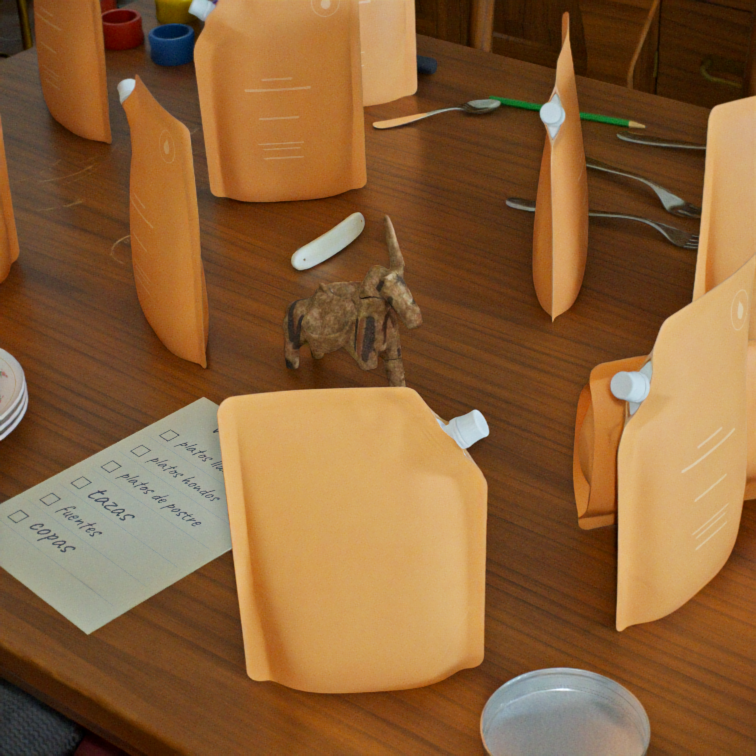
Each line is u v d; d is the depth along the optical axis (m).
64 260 1.423
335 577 0.935
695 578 1.025
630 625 1.023
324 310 1.228
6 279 1.401
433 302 1.344
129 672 1.006
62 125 1.645
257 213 1.480
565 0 3.263
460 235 1.433
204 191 1.518
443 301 1.345
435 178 1.522
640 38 1.937
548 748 0.942
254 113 1.446
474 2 2.040
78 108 1.594
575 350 1.278
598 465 1.040
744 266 0.978
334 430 0.898
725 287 0.966
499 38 3.404
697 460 0.981
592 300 1.337
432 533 0.928
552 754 0.938
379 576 0.935
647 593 1.008
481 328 1.309
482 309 1.332
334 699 0.981
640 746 0.941
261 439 0.899
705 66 3.107
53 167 1.570
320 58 1.431
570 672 0.972
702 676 0.985
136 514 1.131
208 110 1.461
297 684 0.983
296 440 0.900
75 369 1.283
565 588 1.053
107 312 1.350
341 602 0.943
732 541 1.052
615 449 1.032
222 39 1.425
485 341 1.293
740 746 0.938
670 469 0.968
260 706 0.978
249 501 0.920
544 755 0.938
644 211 1.455
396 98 1.665
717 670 0.988
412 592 0.942
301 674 0.975
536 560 1.077
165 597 1.061
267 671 0.992
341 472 0.907
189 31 1.757
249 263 1.407
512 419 1.206
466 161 1.548
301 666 0.970
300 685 0.983
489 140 1.582
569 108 1.259
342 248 1.415
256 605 0.964
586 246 1.338
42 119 1.659
